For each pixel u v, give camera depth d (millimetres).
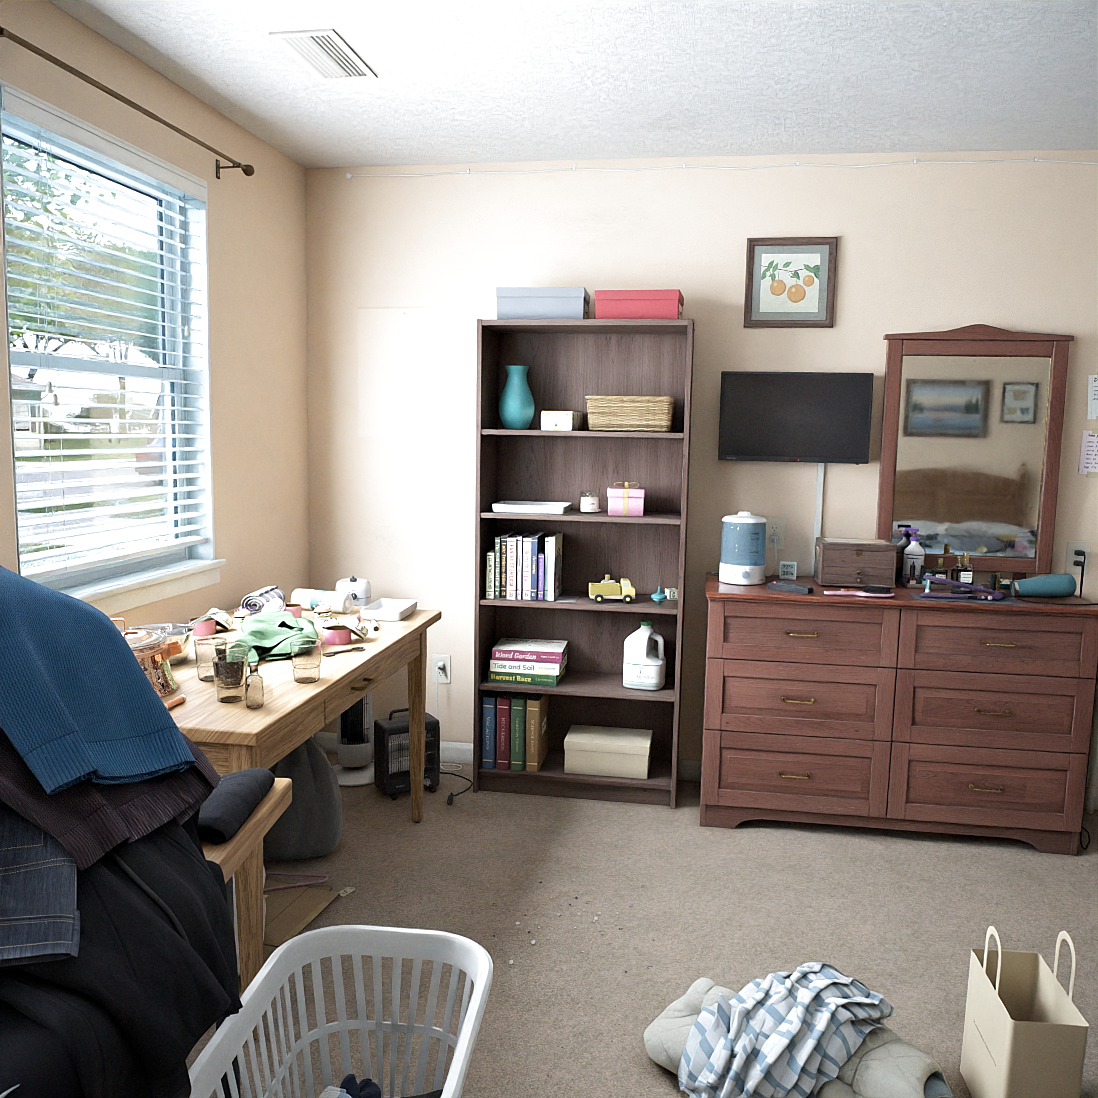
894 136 3234
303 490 3897
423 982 2380
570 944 2573
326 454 3918
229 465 3283
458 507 3851
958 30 2370
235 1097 1542
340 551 3958
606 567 3752
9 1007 1034
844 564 3365
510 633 3850
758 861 3097
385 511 3904
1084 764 3105
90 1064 985
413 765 3320
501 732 3632
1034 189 3357
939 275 3445
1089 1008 2303
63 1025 987
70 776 1122
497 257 3704
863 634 3183
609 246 3628
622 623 3768
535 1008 2281
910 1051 1917
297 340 3782
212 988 1145
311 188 3794
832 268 3482
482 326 3438
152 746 1330
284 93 2930
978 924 2707
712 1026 1950
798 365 3565
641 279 3623
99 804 1170
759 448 3545
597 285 3653
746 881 2956
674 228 3580
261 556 3549
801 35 2430
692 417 3653
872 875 3008
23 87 2221
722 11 2302
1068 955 2544
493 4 2289
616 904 2798
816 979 2048
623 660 3785
